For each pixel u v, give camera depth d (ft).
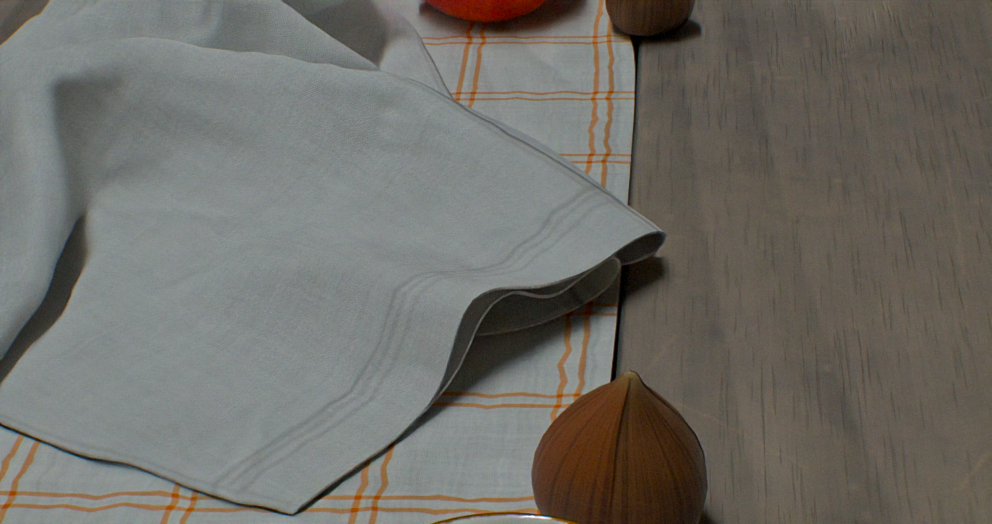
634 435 1.526
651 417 1.532
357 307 1.840
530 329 1.889
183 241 2.023
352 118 2.067
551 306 1.907
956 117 2.223
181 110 2.103
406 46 2.419
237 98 2.101
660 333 1.876
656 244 1.975
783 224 2.039
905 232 2.014
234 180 2.077
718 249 2.003
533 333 1.883
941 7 2.476
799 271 1.960
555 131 2.236
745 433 1.734
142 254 2.018
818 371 1.810
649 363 1.834
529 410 1.776
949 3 2.485
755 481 1.676
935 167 2.127
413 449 1.732
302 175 2.062
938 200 2.066
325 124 2.074
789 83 2.315
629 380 1.524
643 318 1.900
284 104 2.092
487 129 2.014
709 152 2.180
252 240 1.983
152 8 2.276
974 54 2.357
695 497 1.556
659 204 2.087
